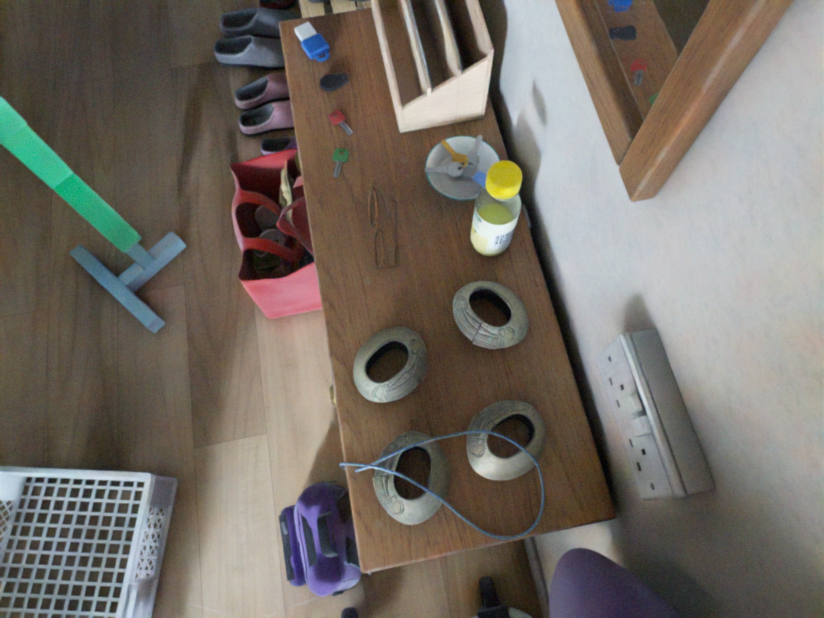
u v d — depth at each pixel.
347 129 0.866
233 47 1.936
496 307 0.764
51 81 1.918
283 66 1.916
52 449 1.492
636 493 0.645
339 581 1.089
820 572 0.365
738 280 0.389
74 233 1.715
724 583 0.488
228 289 1.646
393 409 0.717
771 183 0.341
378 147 0.856
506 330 0.710
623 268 0.566
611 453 0.700
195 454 1.483
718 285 0.413
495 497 0.679
